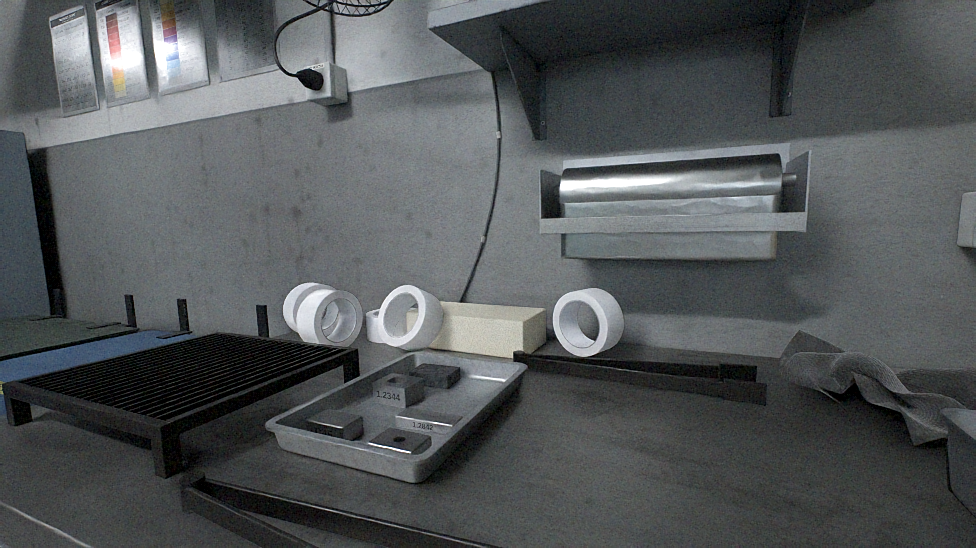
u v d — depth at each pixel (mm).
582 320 839
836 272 670
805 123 663
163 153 1283
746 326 728
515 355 668
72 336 1142
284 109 1075
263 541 303
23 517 354
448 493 369
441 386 592
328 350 625
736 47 686
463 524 331
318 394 592
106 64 1335
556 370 641
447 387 589
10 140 1439
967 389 472
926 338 636
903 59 610
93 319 1551
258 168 1135
